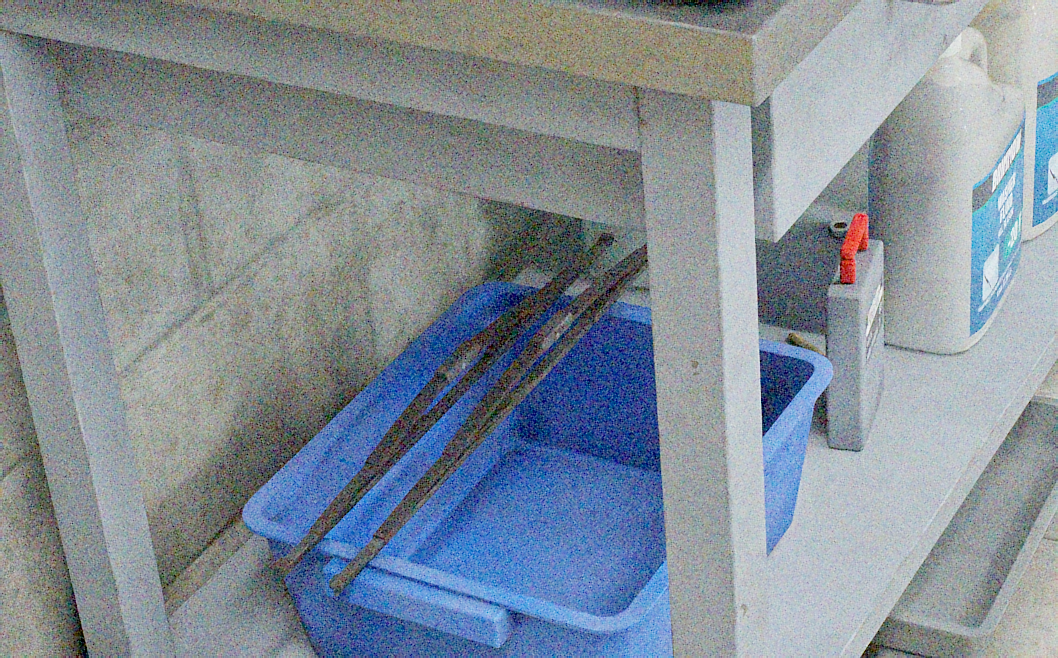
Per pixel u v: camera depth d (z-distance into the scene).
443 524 1.925
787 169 1.343
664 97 1.262
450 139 1.421
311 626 1.775
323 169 2.001
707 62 1.199
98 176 1.744
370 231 2.087
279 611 1.858
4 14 1.485
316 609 1.757
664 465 1.398
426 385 1.794
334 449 1.806
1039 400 2.271
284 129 1.484
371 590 1.661
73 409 1.646
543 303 1.917
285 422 2.032
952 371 2.057
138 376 1.840
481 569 1.873
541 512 1.928
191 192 1.852
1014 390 2.026
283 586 1.883
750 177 1.312
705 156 1.268
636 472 1.960
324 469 1.797
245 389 1.969
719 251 1.297
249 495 2.007
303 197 1.983
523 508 1.935
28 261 1.588
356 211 2.061
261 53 1.395
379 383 1.857
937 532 1.908
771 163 1.325
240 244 1.918
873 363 1.969
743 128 1.290
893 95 1.466
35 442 1.745
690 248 1.305
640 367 1.920
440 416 1.810
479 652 1.690
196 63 1.425
